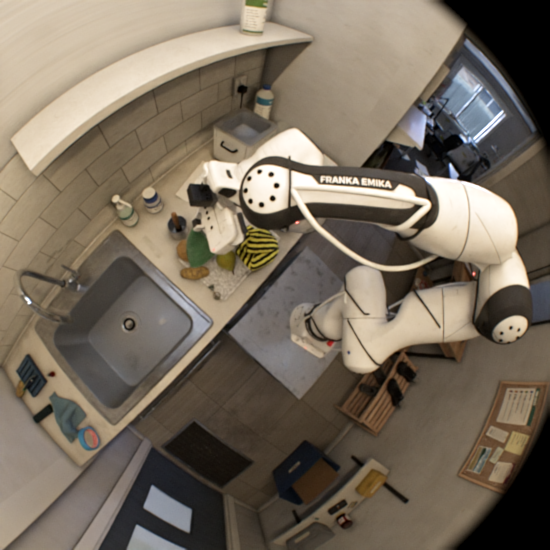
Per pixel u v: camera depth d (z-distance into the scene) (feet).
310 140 0.865
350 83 1.562
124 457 3.465
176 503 3.110
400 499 1.442
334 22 0.907
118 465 3.119
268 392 4.936
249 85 2.368
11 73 0.500
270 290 2.523
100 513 1.720
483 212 0.322
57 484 1.418
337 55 1.323
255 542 2.545
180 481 3.913
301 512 3.009
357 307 1.295
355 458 3.398
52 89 0.855
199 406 4.873
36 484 1.179
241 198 0.861
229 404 4.884
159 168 2.598
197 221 1.623
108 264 2.523
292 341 2.403
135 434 4.490
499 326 0.310
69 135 0.847
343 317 1.432
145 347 3.124
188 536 2.209
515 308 0.224
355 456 3.453
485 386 1.401
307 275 2.559
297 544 1.747
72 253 2.389
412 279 5.495
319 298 2.501
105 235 2.609
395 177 0.501
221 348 5.169
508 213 0.223
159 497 3.030
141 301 3.262
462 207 0.394
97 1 0.417
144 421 4.772
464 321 0.608
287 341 2.404
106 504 1.975
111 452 3.334
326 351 2.184
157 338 3.153
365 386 4.472
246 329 2.436
